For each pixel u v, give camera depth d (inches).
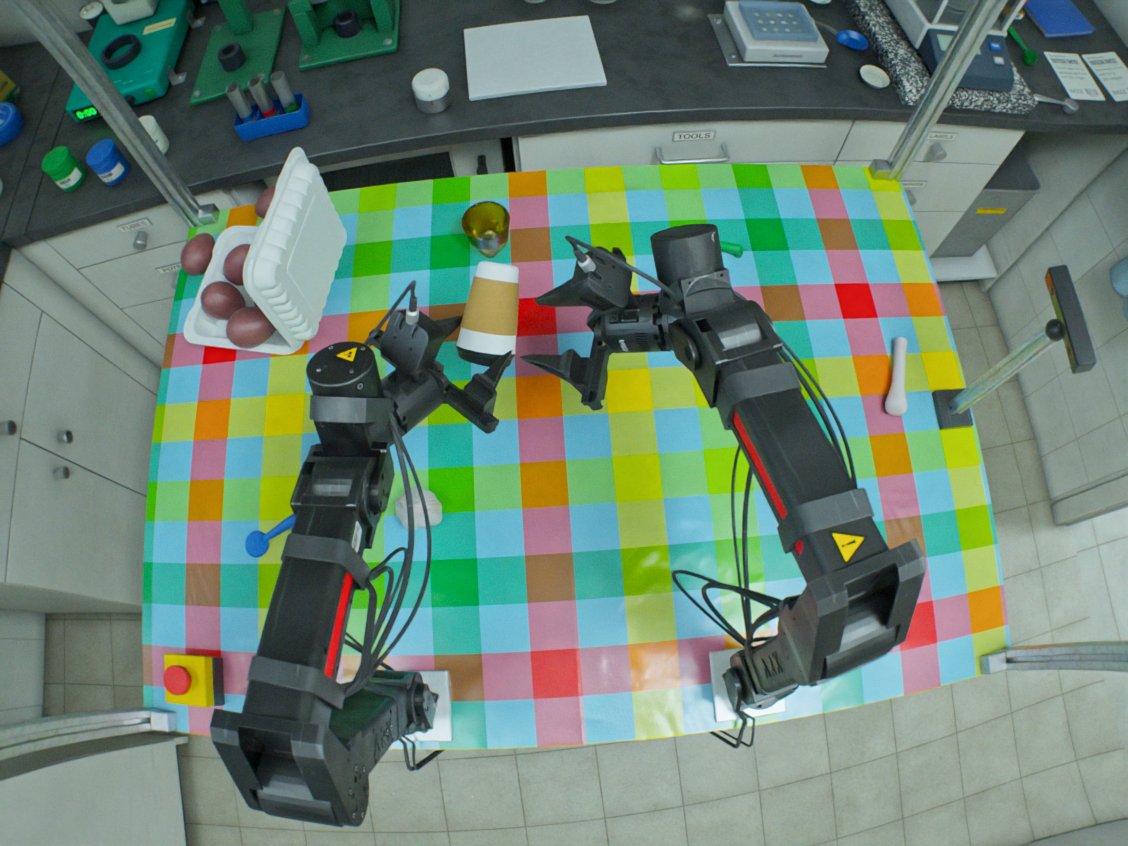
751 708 28.56
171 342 38.05
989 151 49.16
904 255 39.61
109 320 56.98
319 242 33.57
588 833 58.44
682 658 31.90
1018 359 28.42
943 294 78.17
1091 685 60.93
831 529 16.80
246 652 31.89
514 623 32.59
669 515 34.34
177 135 43.58
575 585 33.21
